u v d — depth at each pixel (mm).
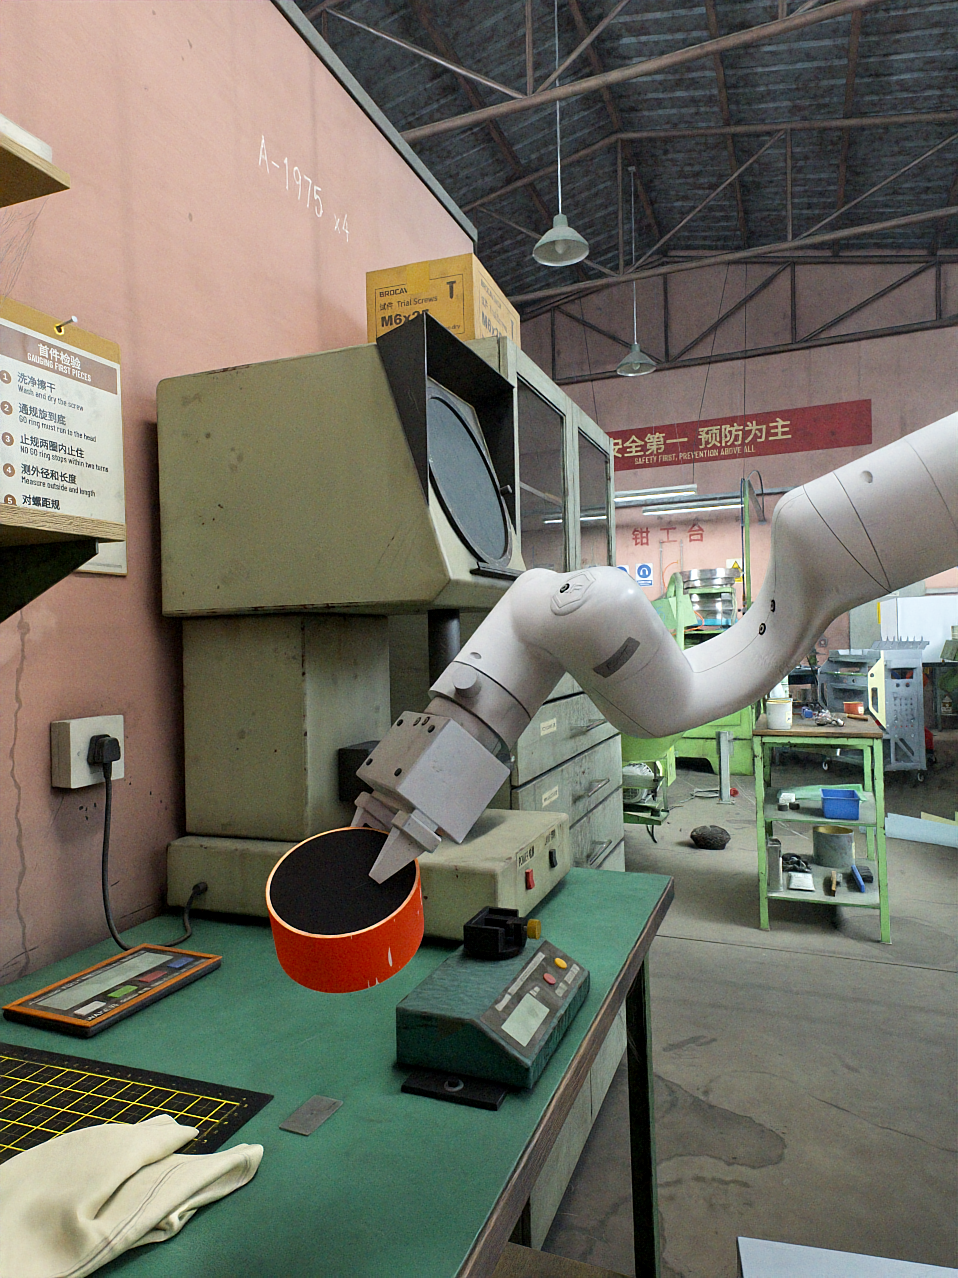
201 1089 735
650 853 4482
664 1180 1825
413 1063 750
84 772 1071
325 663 1213
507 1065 716
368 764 611
